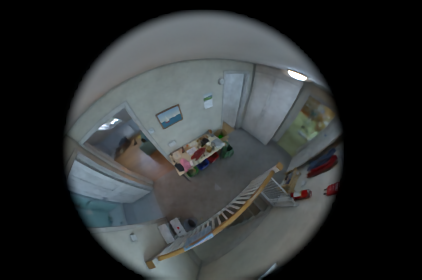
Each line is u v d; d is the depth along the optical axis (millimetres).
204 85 1161
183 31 86
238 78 1685
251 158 2302
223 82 1249
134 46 79
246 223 1716
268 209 1467
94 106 420
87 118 411
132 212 1587
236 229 1767
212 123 1968
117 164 1086
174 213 1644
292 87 922
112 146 3078
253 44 154
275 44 95
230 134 2948
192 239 750
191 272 597
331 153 499
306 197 703
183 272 527
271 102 1559
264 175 1315
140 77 603
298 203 795
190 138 1865
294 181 1253
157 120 1126
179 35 103
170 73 771
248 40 129
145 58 204
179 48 218
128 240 456
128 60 138
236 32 92
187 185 2052
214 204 1721
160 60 361
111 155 3031
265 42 108
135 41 63
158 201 1825
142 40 71
